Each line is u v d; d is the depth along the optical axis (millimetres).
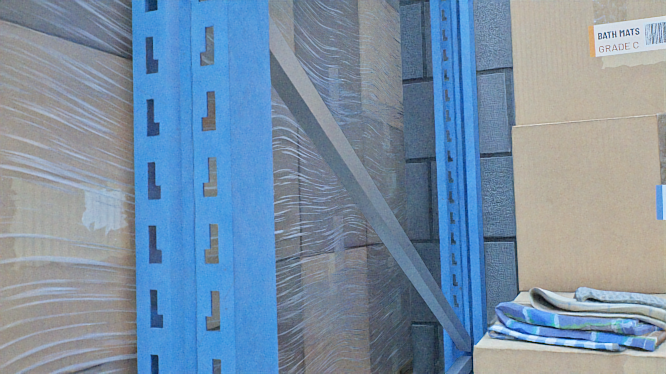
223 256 456
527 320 614
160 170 481
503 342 599
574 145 935
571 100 981
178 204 480
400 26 1752
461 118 1485
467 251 1469
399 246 955
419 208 1712
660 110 937
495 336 619
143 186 487
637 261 896
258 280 485
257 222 488
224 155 459
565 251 935
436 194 1693
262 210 496
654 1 946
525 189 961
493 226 1631
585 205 926
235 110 466
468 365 1389
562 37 990
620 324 557
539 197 952
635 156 902
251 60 492
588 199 925
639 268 895
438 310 1196
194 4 474
